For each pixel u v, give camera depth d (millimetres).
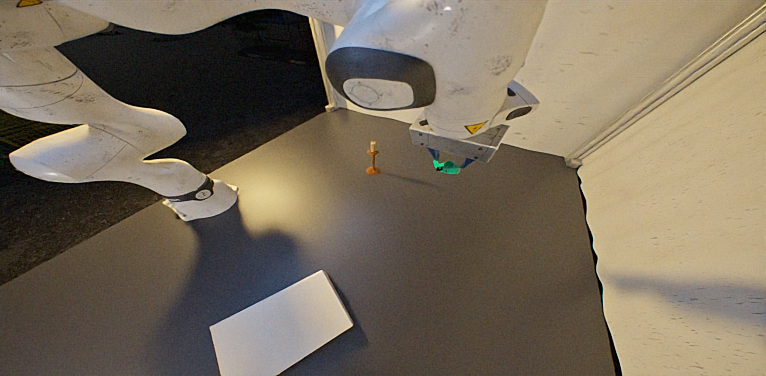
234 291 490
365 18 166
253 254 558
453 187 769
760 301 292
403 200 715
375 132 1050
